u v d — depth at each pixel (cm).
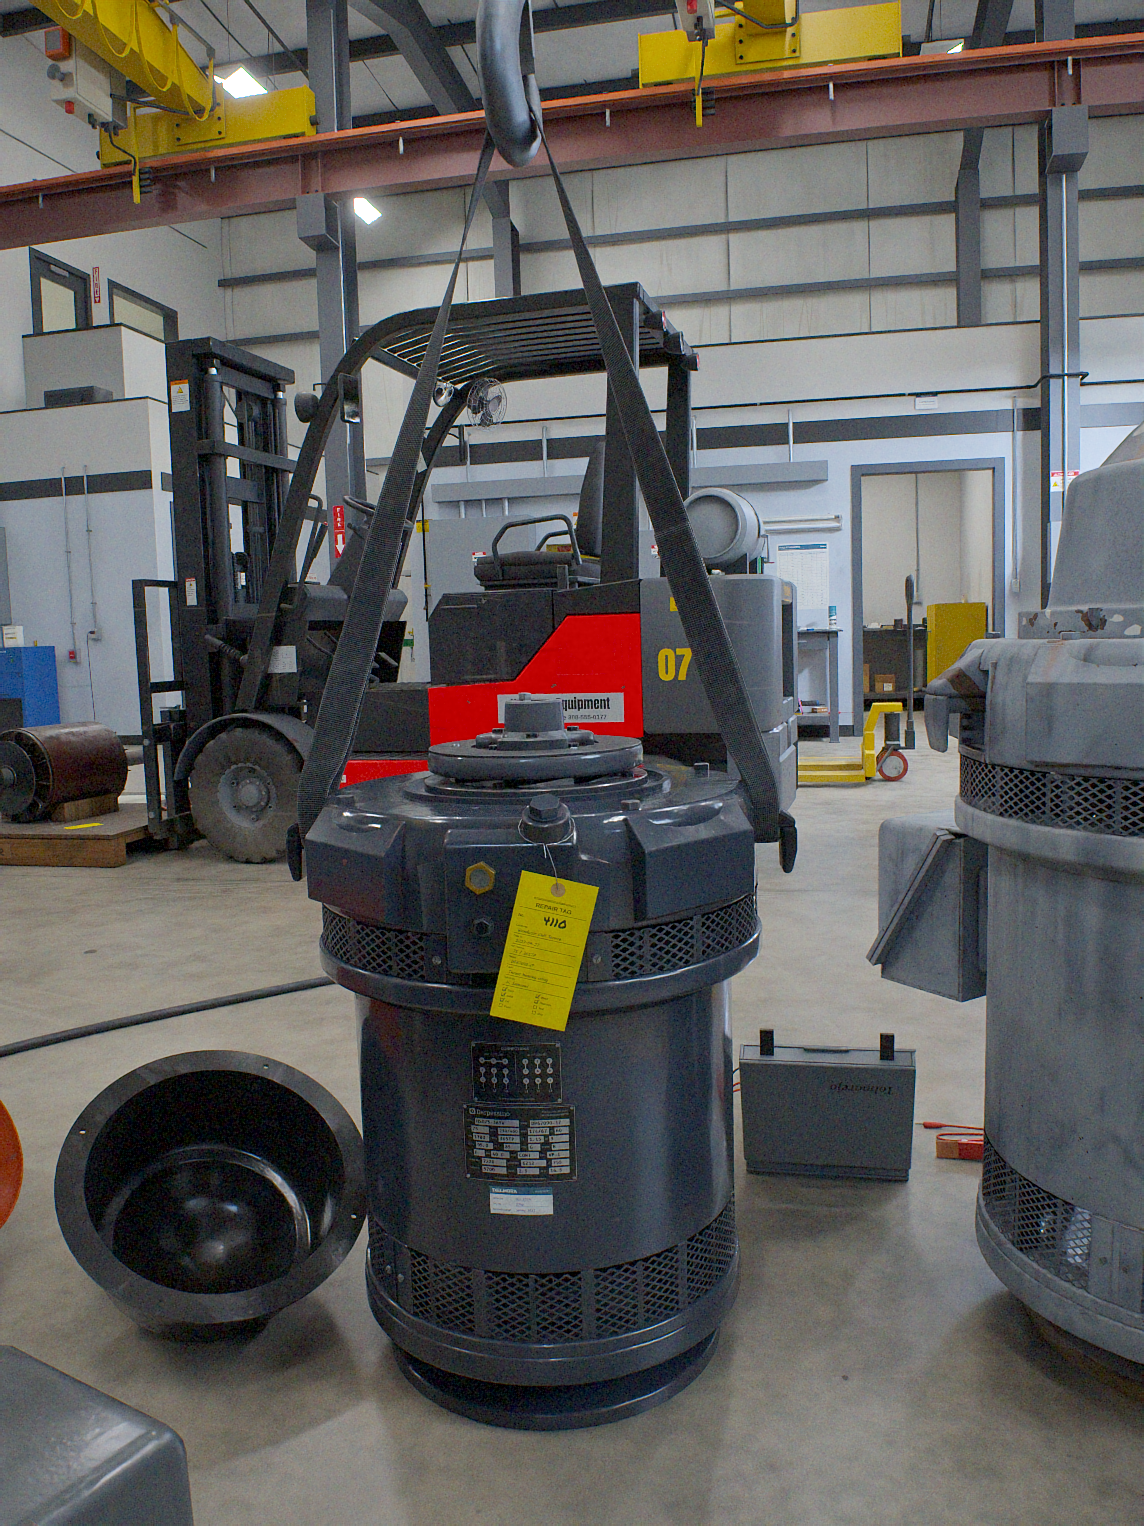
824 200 1476.4
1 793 501.9
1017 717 127.4
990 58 814.3
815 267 1487.2
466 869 116.6
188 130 959.6
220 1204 168.7
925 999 279.4
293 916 387.1
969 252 1390.8
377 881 120.9
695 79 846.5
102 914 397.6
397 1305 134.6
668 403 517.5
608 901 118.8
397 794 139.2
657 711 424.0
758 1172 192.6
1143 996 120.7
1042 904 130.8
